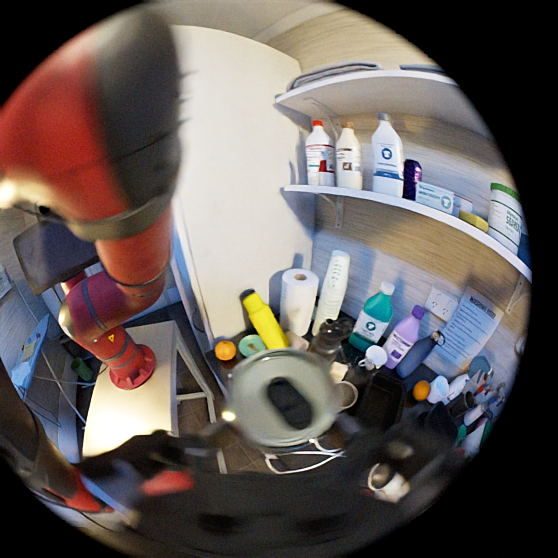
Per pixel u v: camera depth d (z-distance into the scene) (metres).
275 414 0.085
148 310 2.201
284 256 0.634
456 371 0.175
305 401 0.088
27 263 0.178
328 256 0.665
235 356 0.560
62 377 0.919
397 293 0.424
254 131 0.361
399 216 0.341
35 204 0.154
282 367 0.117
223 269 0.508
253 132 0.361
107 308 0.275
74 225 0.054
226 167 0.378
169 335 0.635
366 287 0.541
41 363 0.698
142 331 0.658
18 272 0.659
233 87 0.259
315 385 0.098
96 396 0.364
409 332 0.311
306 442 0.061
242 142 0.363
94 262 0.315
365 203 0.432
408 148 0.206
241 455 0.753
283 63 0.241
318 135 0.349
